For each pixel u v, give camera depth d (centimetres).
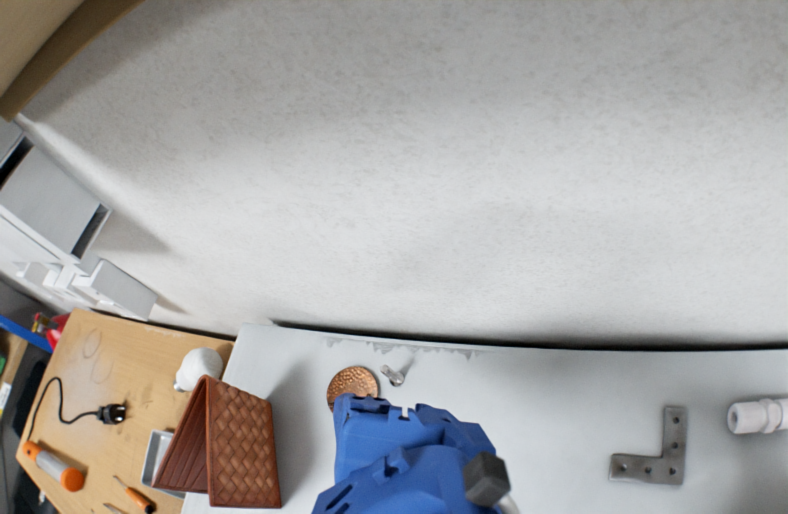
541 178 17.4
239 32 13.5
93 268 43.0
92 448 54.3
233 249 31.7
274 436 34.8
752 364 22.9
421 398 32.4
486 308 31.1
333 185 21.4
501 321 32.8
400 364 34.8
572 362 29.4
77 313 79.1
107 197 28.5
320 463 31.9
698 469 21.0
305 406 35.6
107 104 18.3
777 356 22.1
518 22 11.2
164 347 61.0
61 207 25.5
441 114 15.6
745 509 17.6
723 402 22.6
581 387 28.1
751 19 7.8
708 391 23.6
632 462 23.2
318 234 26.5
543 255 22.8
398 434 14.3
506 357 31.7
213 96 16.9
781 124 10.3
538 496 24.8
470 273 26.7
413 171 19.1
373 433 14.4
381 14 12.1
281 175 21.5
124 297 46.2
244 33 13.6
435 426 14.4
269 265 32.9
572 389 28.3
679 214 16.7
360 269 29.8
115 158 23.1
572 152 15.5
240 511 31.3
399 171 19.3
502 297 28.8
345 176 20.5
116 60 15.4
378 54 13.6
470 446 14.3
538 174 17.2
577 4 10.0
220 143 20.0
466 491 8.2
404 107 15.7
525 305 29.2
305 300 38.5
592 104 13.2
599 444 25.2
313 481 31.1
